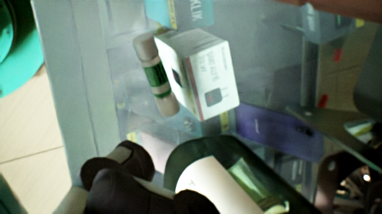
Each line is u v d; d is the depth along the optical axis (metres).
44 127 1.197
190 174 0.199
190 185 0.194
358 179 0.293
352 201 0.292
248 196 0.173
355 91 0.208
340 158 0.285
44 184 1.258
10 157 1.187
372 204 0.287
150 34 0.192
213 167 0.197
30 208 1.266
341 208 0.297
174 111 0.206
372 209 0.286
